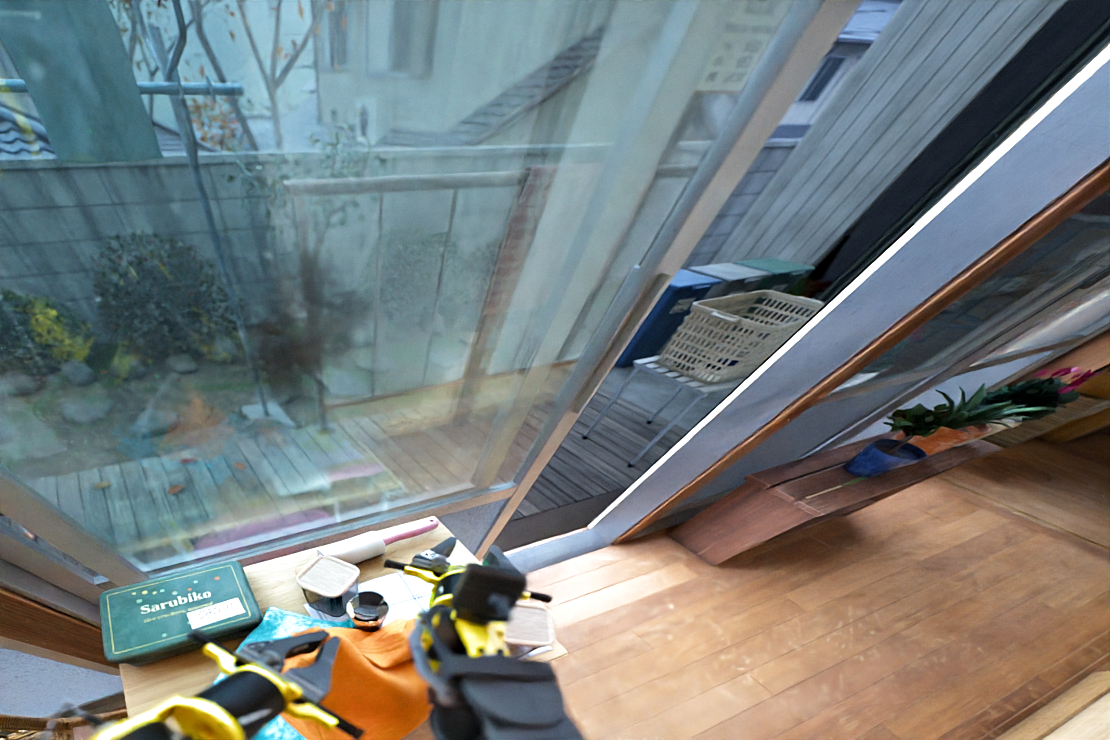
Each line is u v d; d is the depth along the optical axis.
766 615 1.304
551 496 1.677
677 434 1.998
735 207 4.469
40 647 0.646
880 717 1.091
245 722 0.225
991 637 1.257
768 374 0.874
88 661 0.784
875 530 1.566
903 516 1.620
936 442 1.125
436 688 0.221
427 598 0.549
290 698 0.265
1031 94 2.142
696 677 1.163
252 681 0.249
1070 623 1.294
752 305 1.481
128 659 0.437
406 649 0.432
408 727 0.432
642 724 1.074
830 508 1.066
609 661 1.193
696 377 1.449
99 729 0.205
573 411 0.590
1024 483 1.768
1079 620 1.301
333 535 0.681
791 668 1.183
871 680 1.161
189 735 0.244
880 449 1.124
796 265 2.266
